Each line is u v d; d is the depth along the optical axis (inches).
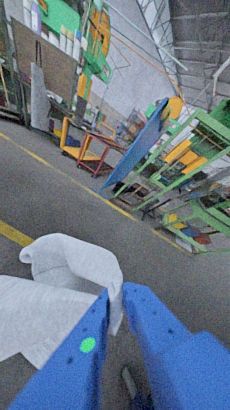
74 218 43.81
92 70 140.52
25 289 2.55
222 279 63.88
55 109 71.88
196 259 65.81
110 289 2.52
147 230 62.73
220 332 38.90
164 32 286.37
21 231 31.41
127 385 4.55
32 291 2.52
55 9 96.18
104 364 4.85
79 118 56.48
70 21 98.20
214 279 60.06
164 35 293.73
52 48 46.72
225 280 64.67
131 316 2.08
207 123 29.10
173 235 73.40
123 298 2.58
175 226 66.18
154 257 49.84
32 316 2.25
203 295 47.66
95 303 2.18
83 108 52.68
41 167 57.12
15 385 3.66
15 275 5.49
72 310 2.33
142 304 2.01
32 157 59.60
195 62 317.42
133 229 57.13
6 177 42.16
